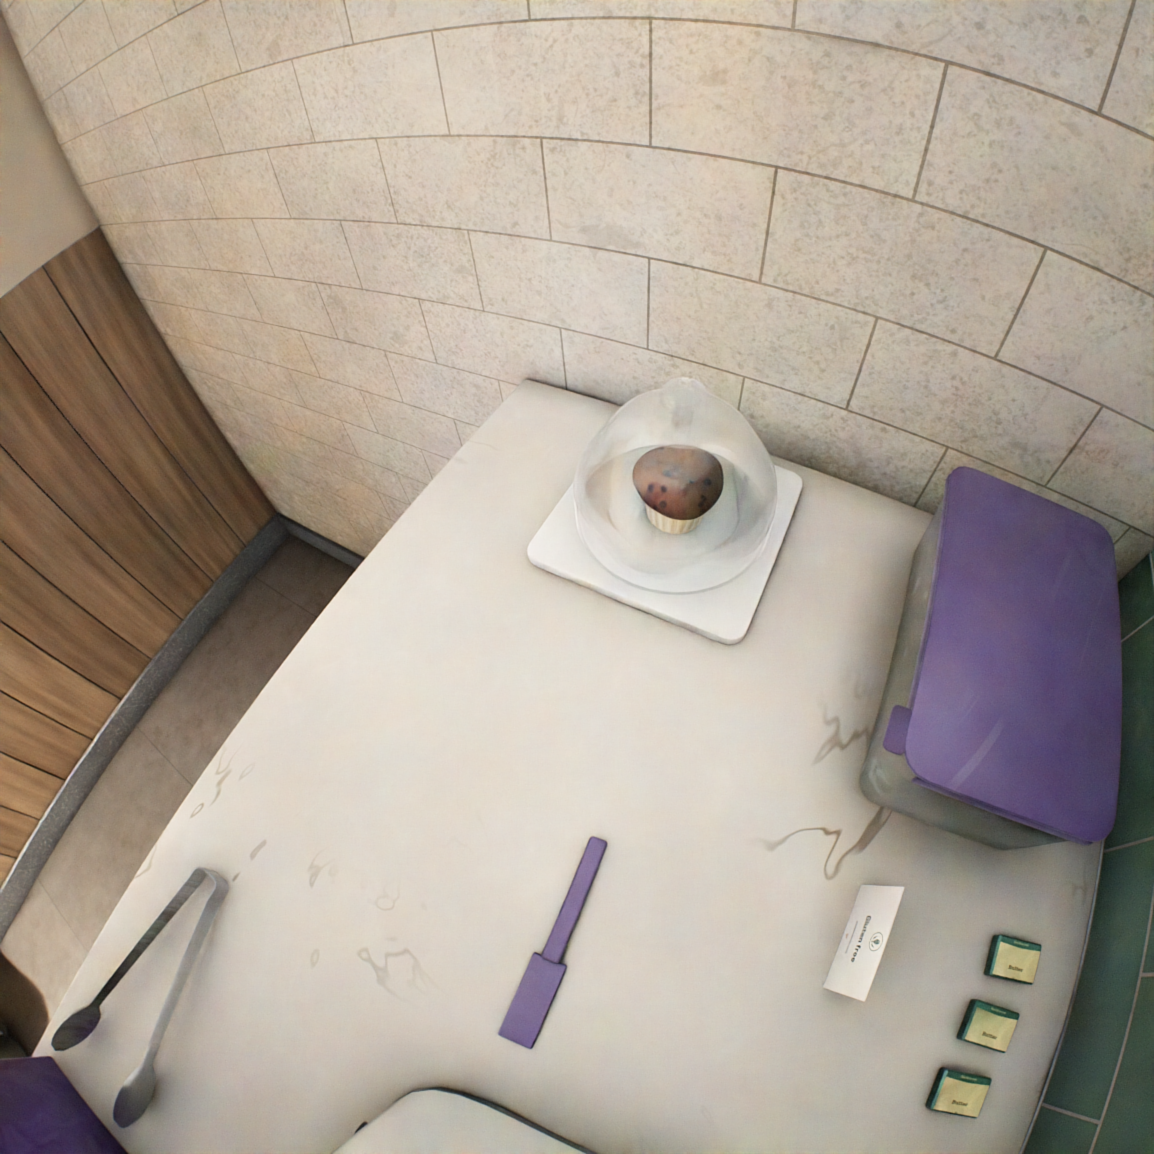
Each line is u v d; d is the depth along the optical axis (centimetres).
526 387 63.4
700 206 39.6
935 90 25.1
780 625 44.8
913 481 49.9
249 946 30.9
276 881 33.9
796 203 35.9
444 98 40.1
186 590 140.3
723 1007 29.0
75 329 87.3
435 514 53.0
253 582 160.7
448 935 32.2
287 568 163.3
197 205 65.1
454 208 49.8
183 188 63.2
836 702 40.7
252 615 153.7
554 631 45.4
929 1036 26.1
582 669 43.4
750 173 35.7
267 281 72.8
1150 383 30.2
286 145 50.5
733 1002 29.1
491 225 49.7
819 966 30.0
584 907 33.3
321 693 42.7
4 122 53.1
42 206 68.8
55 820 108.8
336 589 158.1
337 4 34.6
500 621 46.1
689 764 38.7
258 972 29.9
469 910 33.2
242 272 73.8
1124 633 39.9
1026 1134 20.2
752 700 41.2
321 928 32.1
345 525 139.3
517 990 30.0
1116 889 27.5
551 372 62.5
